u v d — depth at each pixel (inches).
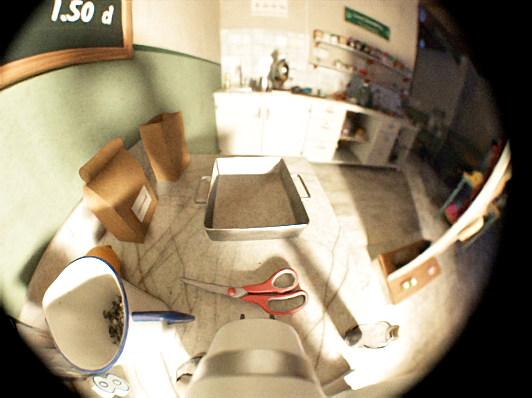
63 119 5.89
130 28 8.52
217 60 54.95
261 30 51.52
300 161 19.12
